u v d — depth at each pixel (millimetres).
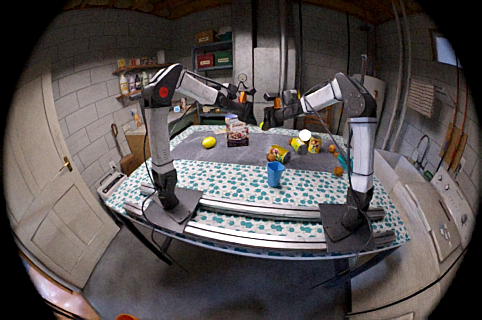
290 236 417
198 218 486
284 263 1041
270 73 1303
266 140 1019
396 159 950
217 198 517
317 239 357
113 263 851
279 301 757
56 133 450
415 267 194
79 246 612
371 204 475
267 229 446
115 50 866
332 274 866
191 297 778
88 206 835
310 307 664
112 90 1065
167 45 1653
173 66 288
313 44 1403
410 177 747
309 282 855
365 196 285
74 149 745
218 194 589
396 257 369
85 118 819
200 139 1064
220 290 855
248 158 818
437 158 423
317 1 873
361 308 400
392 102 1062
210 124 2122
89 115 860
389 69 937
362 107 239
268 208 481
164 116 340
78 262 526
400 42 426
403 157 875
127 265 889
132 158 1402
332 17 1033
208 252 1150
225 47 1613
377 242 293
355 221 322
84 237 713
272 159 747
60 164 530
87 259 656
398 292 208
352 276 541
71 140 695
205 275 960
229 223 470
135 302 605
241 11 949
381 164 870
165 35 1510
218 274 976
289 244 356
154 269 933
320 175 673
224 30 1310
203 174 704
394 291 240
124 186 615
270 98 577
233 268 1027
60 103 467
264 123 678
